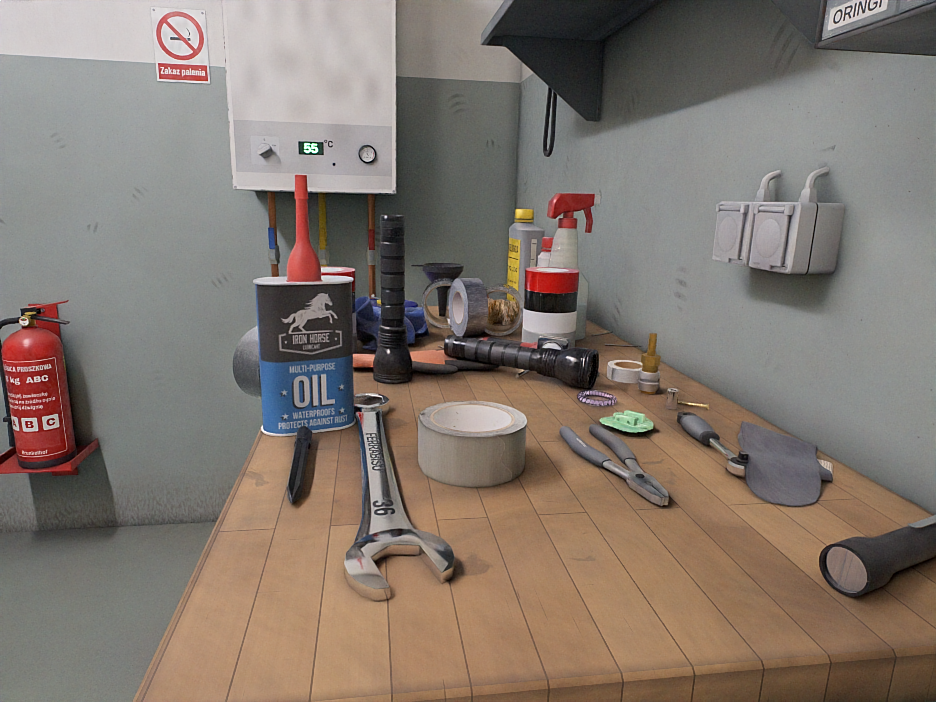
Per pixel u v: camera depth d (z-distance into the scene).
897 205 0.582
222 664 0.344
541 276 1.035
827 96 0.669
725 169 0.860
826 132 0.671
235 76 1.616
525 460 0.621
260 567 0.433
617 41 1.226
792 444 0.649
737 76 0.831
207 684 0.330
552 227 1.673
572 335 1.070
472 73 1.981
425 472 0.581
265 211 1.987
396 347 0.861
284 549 0.456
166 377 2.064
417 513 0.512
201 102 1.888
